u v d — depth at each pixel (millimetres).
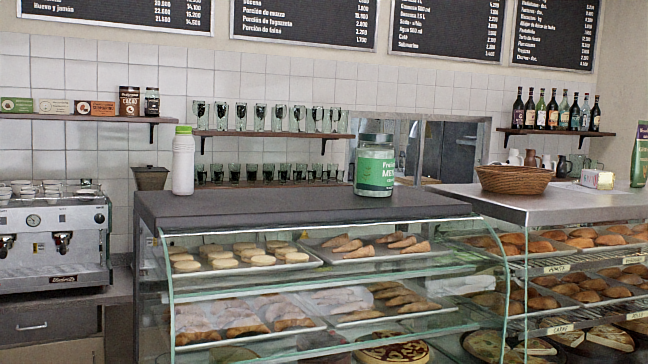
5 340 2427
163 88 3026
